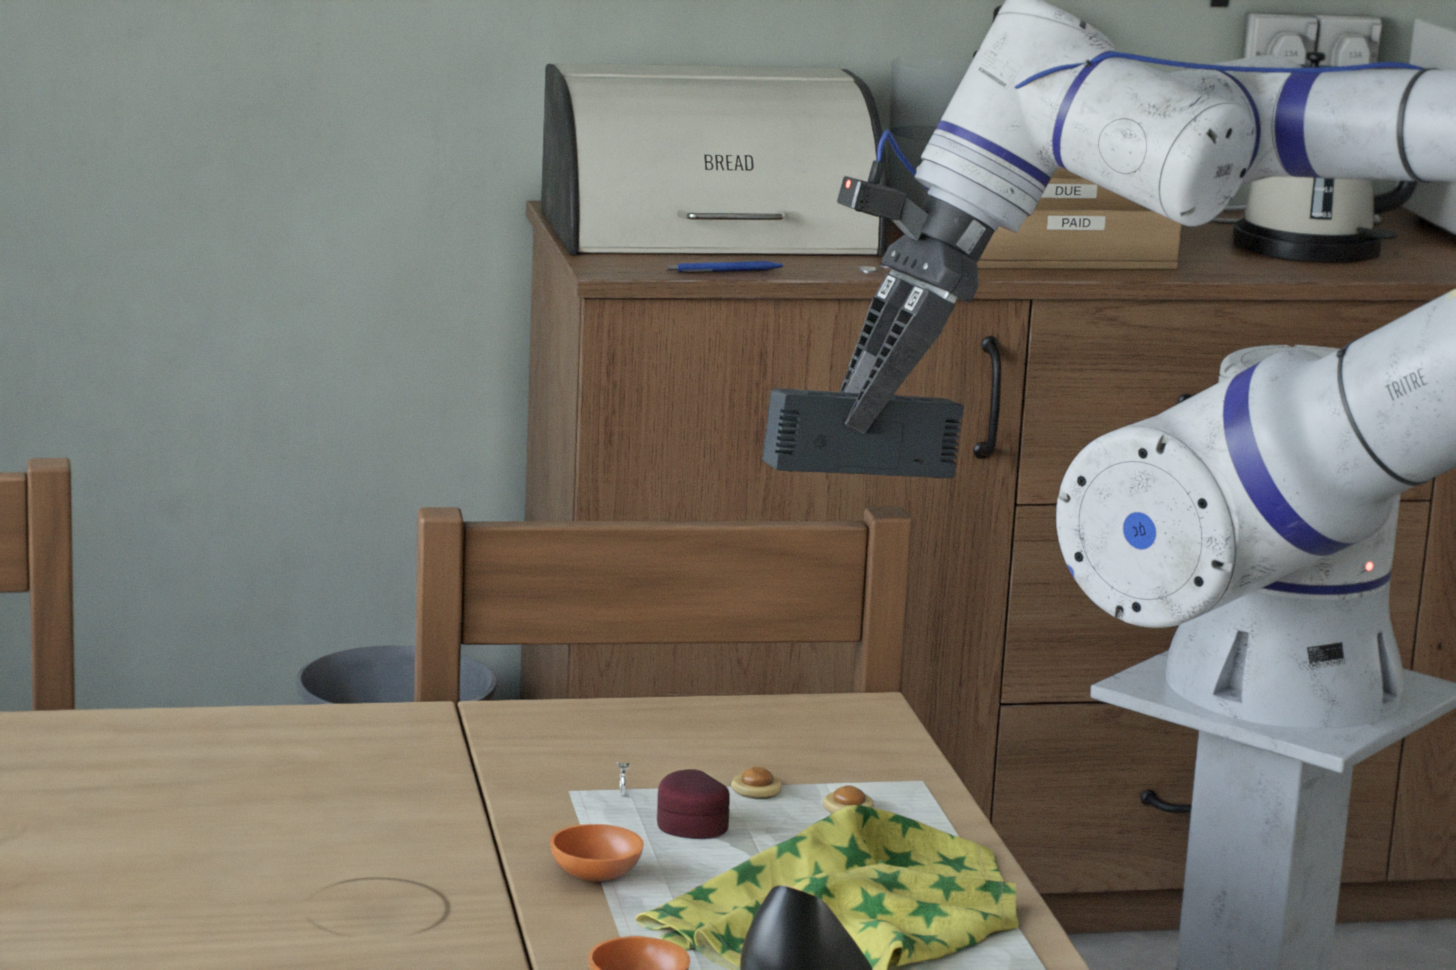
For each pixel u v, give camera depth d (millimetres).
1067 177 3563
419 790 2160
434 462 3853
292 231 3732
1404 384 2161
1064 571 3566
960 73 3833
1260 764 2531
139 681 3865
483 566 2383
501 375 3836
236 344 3761
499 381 3838
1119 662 3614
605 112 3502
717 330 3399
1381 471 2201
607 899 1995
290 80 3678
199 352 3755
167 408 3768
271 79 3673
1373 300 3539
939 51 3820
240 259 3731
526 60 3725
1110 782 3659
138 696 3870
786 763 2245
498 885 2008
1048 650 3592
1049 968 1926
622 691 3505
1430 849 3771
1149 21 3860
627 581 2405
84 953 1880
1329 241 3618
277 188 3713
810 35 3783
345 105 3699
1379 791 3733
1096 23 3848
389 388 3814
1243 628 2478
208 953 1888
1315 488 2216
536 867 2039
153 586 3832
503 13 3703
